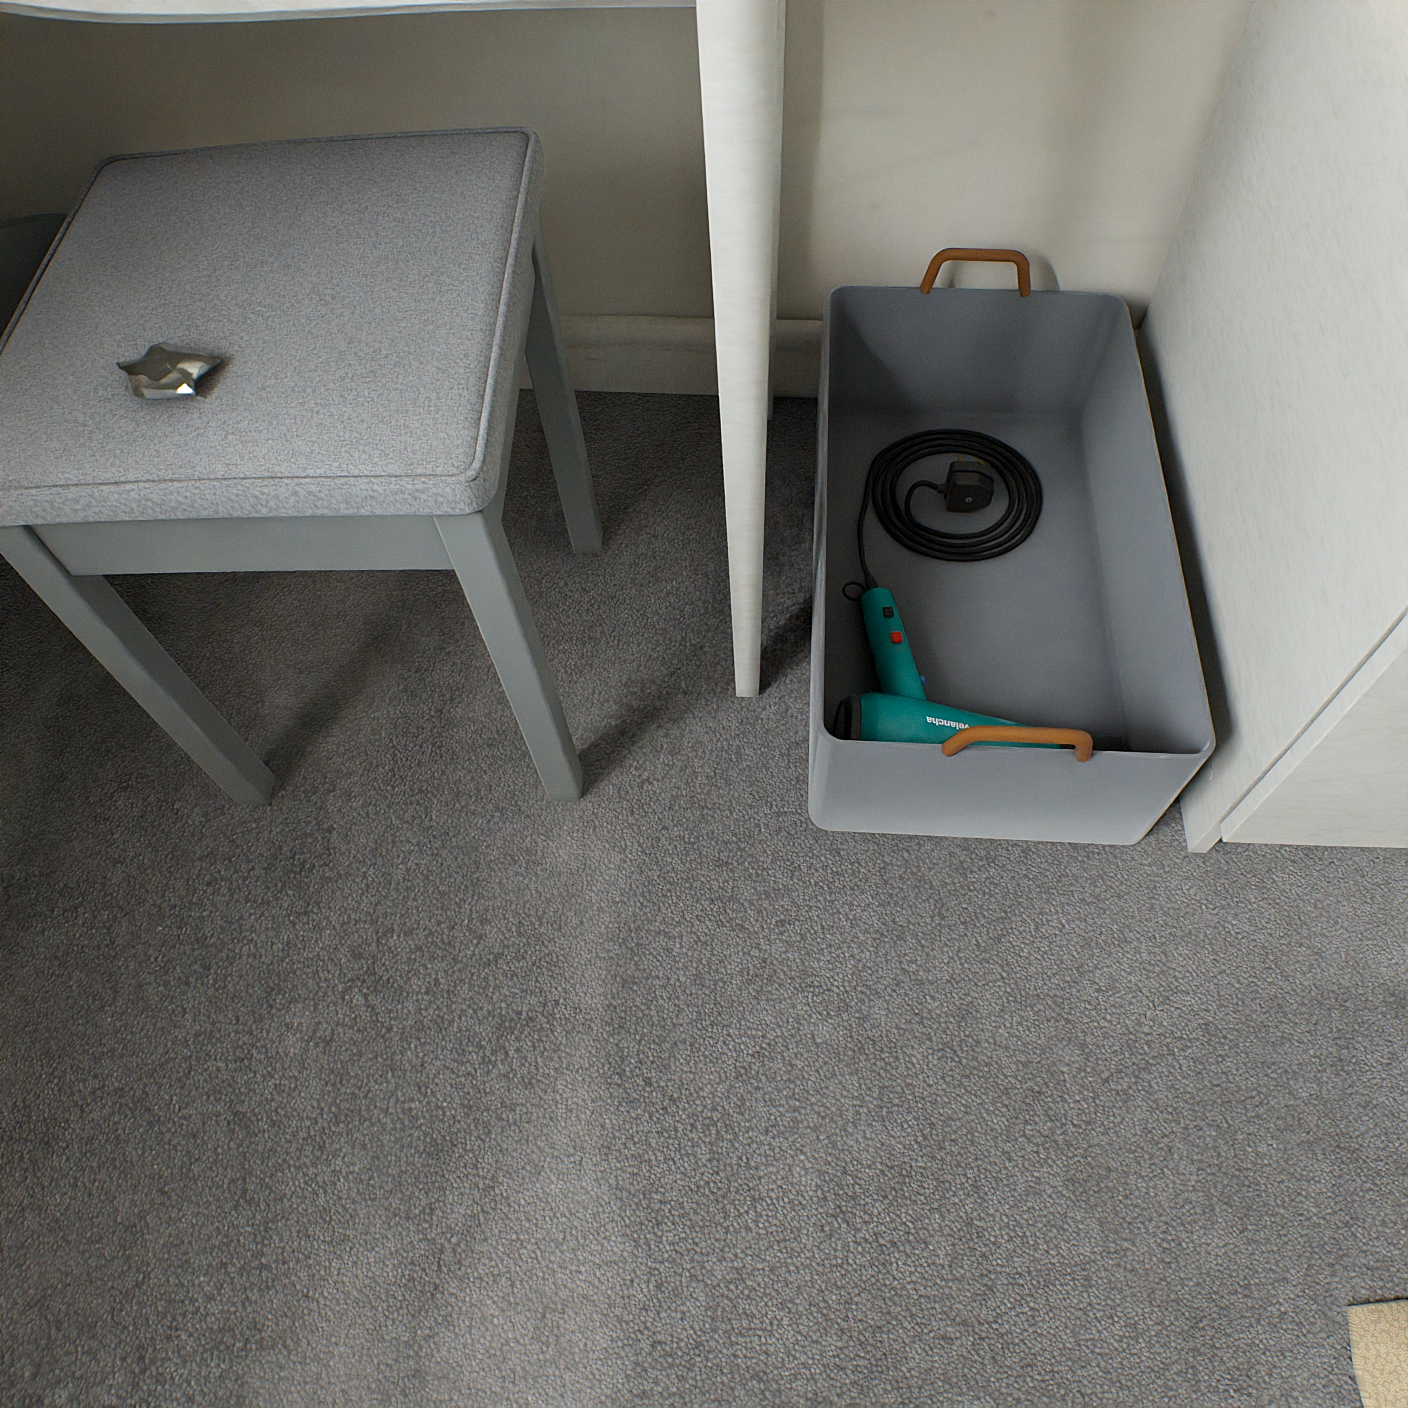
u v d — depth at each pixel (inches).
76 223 27.63
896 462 45.14
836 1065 33.20
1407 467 23.70
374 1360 29.31
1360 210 25.56
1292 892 35.70
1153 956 34.72
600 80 36.41
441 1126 32.54
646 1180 31.67
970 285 43.01
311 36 35.14
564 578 42.93
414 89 36.89
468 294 25.47
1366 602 25.52
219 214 27.00
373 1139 32.38
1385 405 24.64
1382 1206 30.62
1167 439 39.86
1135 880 36.04
